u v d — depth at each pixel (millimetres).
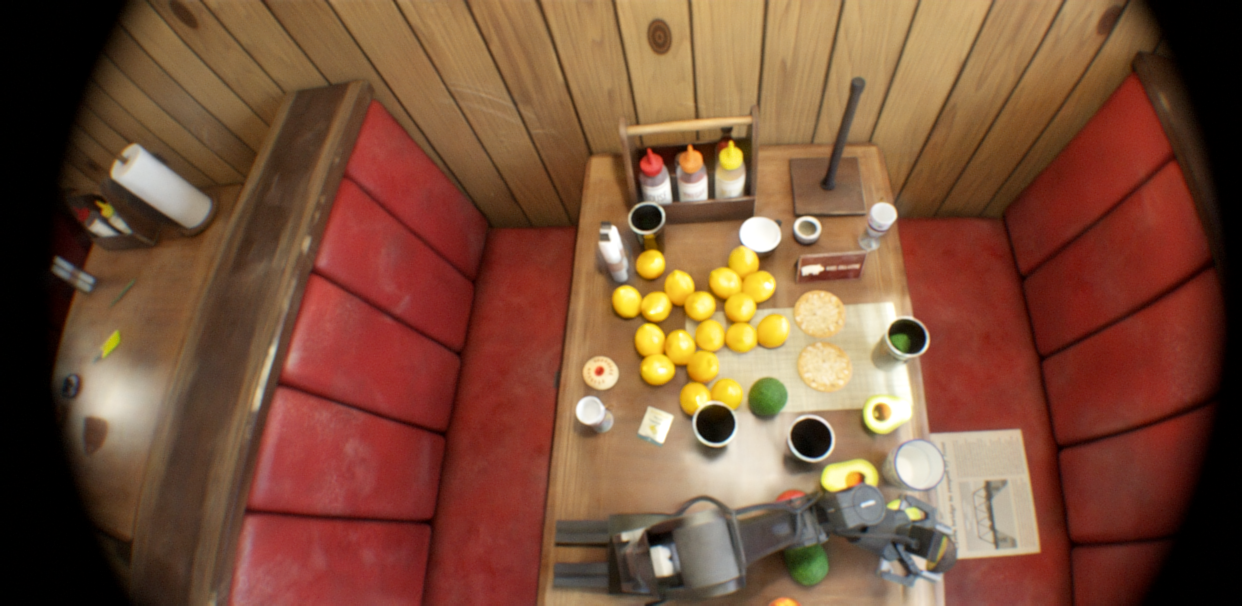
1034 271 1250
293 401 890
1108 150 970
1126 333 924
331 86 1115
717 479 968
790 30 954
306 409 918
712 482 967
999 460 1154
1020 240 1298
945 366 1266
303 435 906
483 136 1292
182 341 1293
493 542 1259
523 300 1522
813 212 1143
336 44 1024
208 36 985
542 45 1023
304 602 865
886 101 1099
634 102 1158
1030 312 1251
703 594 495
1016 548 1074
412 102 1186
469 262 1503
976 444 1177
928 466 859
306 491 901
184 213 1385
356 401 1055
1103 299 994
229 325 889
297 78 1113
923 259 1390
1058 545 1062
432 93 1158
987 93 1042
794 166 1199
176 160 1408
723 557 511
